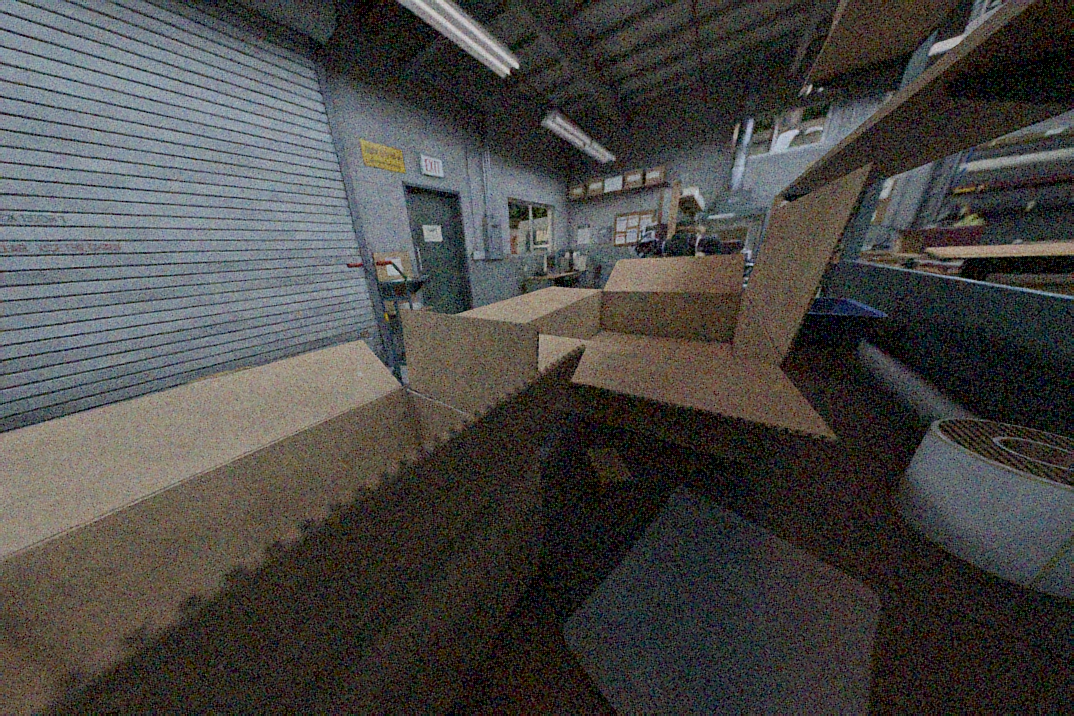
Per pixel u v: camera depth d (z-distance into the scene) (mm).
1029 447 262
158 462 228
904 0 695
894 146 559
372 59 2749
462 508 148
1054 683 192
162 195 1814
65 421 228
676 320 911
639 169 5246
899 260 2558
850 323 733
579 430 497
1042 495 224
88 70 1554
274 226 2287
